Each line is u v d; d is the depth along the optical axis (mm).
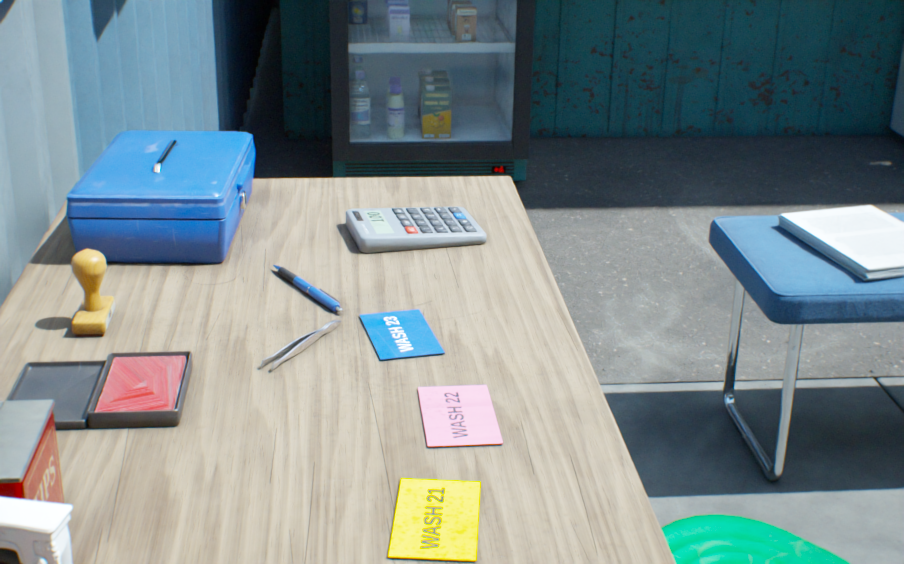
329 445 983
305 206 1507
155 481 929
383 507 902
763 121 4634
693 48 4503
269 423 1014
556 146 4479
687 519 1480
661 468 2438
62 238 1393
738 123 4628
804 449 2516
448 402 1047
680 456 2482
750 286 2295
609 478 945
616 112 4569
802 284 2212
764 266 2293
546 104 4534
